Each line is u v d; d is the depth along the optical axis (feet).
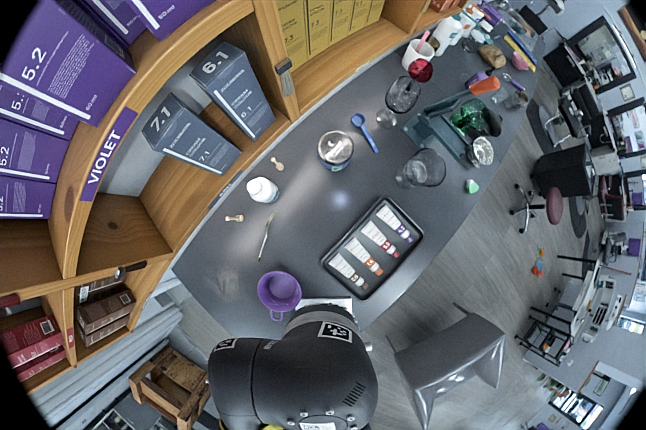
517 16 2.781
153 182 0.918
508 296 5.428
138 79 0.229
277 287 2.142
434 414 5.151
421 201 2.259
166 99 0.440
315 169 2.214
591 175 2.999
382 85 2.286
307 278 2.174
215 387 0.296
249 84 0.600
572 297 4.825
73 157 0.212
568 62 4.115
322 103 2.226
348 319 0.605
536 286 5.526
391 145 2.263
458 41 2.399
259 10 0.316
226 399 0.279
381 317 5.199
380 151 2.254
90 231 0.428
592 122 4.826
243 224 2.160
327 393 0.288
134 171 0.772
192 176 0.933
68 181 0.209
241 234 2.155
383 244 2.142
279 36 0.445
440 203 2.270
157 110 0.437
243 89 0.594
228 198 2.160
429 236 2.251
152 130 0.436
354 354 0.394
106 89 0.183
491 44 2.222
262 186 1.738
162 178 0.923
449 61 2.362
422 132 2.159
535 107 5.783
